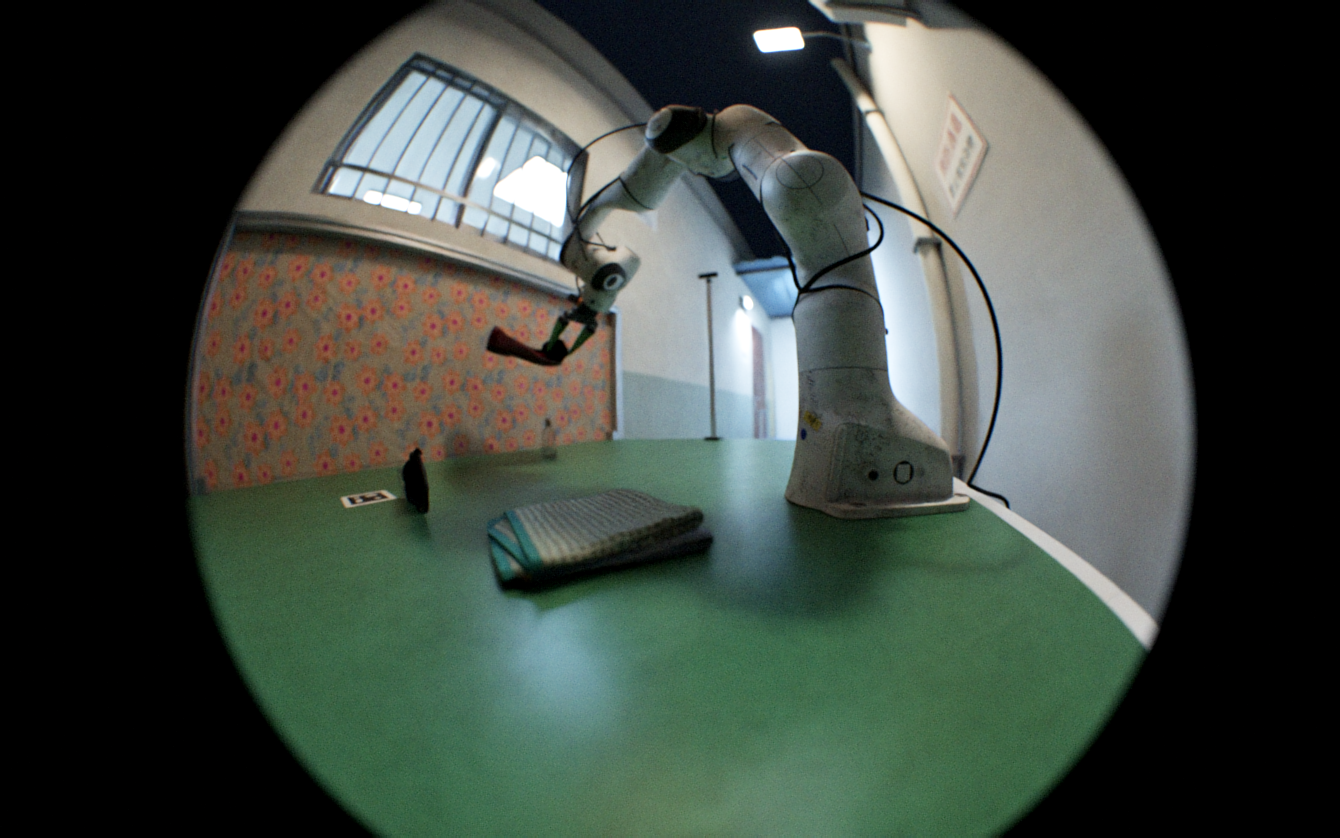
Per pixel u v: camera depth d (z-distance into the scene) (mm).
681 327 2296
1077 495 326
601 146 1303
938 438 276
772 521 286
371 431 553
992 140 307
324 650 52
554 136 1024
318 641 53
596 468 628
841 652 104
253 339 181
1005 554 140
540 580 174
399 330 607
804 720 72
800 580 173
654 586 176
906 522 242
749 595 162
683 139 376
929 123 589
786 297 4517
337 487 337
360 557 148
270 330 230
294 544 118
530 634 120
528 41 554
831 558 197
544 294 1103
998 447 767
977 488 281
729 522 290
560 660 105
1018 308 545
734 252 3686
